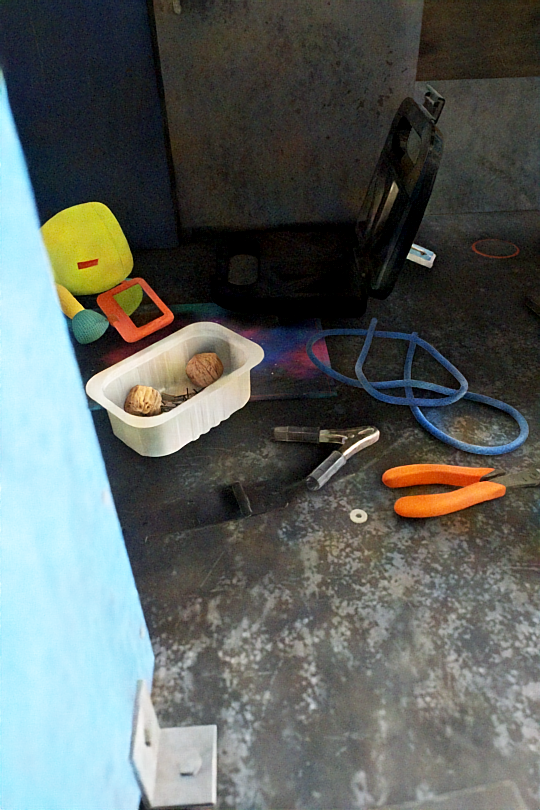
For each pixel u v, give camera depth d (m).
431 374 0.790
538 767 0.421
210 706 0.460
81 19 0.903
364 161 1.049
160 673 0.481
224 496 0.626
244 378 0.717
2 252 0.219
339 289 0.884
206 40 0.928
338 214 1.103
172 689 0.471
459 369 0.798
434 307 0.928
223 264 0.926
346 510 0.611
